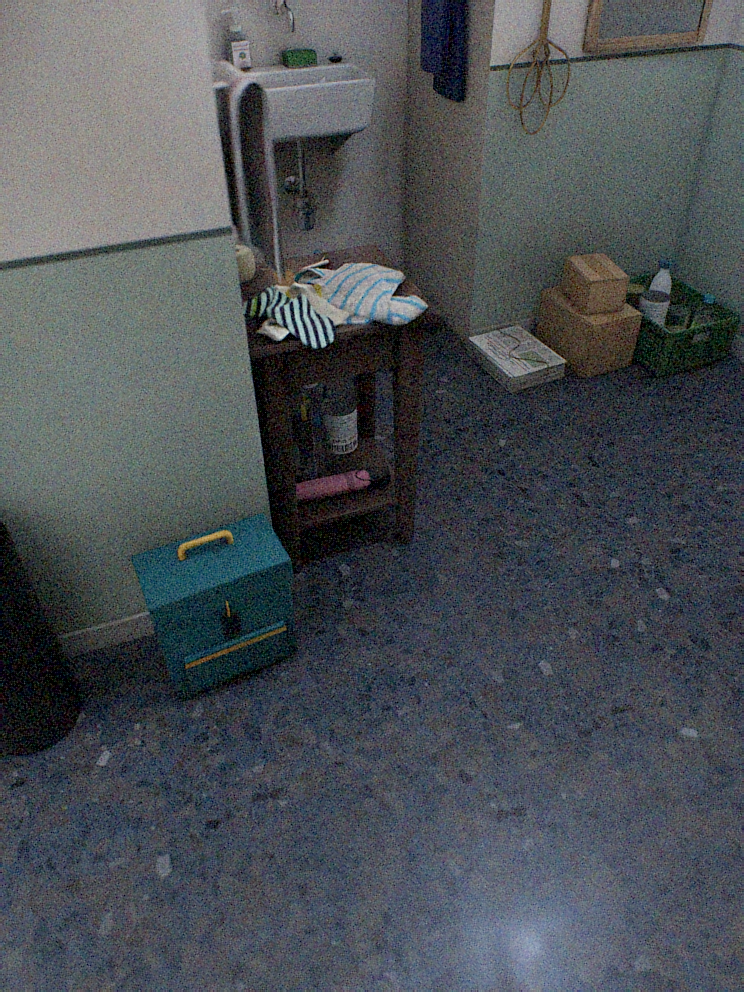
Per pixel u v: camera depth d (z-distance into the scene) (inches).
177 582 57.06
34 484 55.35
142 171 44.99
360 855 53.32
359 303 58.68
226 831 54.77
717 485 83.32
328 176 108.90
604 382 99.55
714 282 104.79
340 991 46.90
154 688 64.27
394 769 58.29
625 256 107.09
